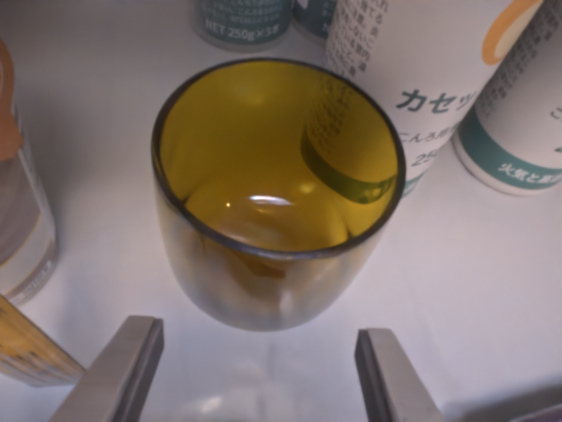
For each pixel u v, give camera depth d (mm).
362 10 147
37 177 154
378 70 155
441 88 155
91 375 84
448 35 137
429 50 142
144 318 104
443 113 167
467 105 172
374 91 163
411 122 169
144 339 97
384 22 142
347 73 167
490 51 145
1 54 123
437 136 181
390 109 166
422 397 85
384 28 143
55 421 73
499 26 135
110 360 89
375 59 153
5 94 116
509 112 215
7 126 111
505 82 214
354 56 159
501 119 220
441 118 170
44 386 161
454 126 183
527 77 201
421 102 160
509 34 142
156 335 100
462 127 251
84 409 76
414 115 166
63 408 76
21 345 108
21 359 116
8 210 133
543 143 212
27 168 140
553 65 188
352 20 153
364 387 98
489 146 233
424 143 182
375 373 94
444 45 140
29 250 157
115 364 88
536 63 195
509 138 221
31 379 137
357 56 158
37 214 155
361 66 159
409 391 87
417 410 82
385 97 162
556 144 211
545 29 188
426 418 80
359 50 156
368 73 159
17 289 165
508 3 128
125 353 91
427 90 155
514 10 132
